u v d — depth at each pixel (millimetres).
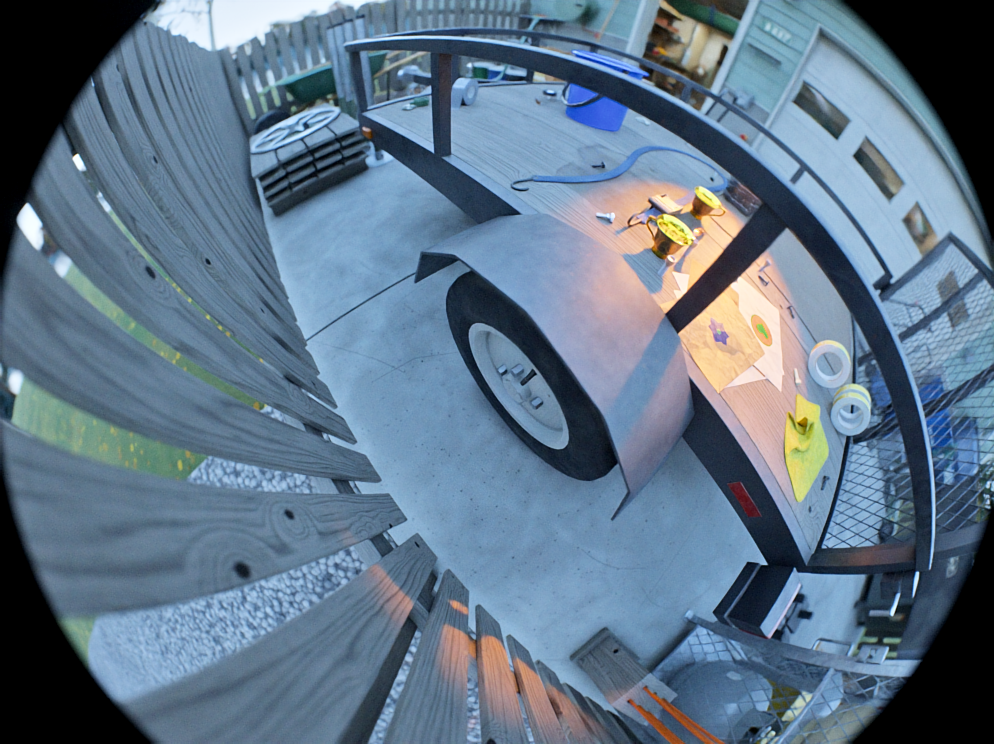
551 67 226
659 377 345
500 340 607
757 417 386
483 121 684
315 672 106
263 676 67
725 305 469
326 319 937
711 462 430
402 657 267
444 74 362
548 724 241
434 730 124
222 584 99
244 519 169
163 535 75
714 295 283
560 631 632
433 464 797
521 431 757
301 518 261
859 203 834
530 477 808
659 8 1403
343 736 84
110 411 68
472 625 626
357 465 609
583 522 768
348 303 969
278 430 340
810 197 1279
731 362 417
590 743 222
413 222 1151
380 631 221
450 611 429
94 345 59
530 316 314
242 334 371
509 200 496
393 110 714
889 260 778
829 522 306
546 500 787
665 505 800
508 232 397
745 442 356
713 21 1305
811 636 491
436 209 1195
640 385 328
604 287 345
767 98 928
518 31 652
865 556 146
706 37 2880
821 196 1168
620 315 341
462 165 539
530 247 375
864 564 137
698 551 740
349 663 142
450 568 690
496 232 408
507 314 429
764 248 198
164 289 171
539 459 830
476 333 624
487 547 723
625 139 749
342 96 1183
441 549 708
